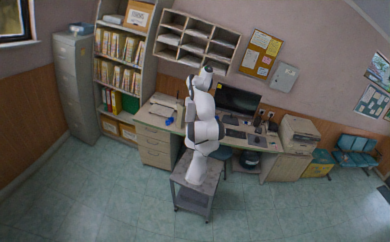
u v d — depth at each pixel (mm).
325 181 2615
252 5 1419
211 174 1101
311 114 2389
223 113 1804
